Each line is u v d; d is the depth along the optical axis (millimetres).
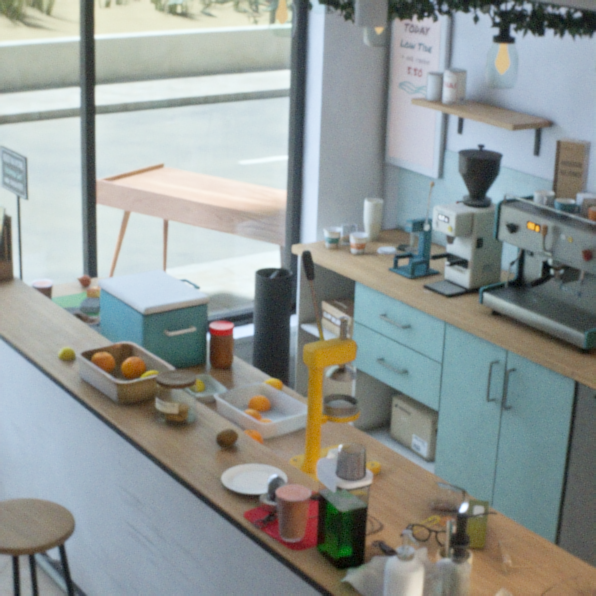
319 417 3606
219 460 3420
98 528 4270
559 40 5134
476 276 5291
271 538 3028
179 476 3335
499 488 4982
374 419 5858
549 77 5218
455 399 5124
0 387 4846
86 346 4185
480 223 5217
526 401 4776
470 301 5206
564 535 4713
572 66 5100
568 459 4661
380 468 3705
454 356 5087
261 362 5747
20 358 4612
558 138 5236
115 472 4070
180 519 3736
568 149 4879
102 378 3794
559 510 4718
